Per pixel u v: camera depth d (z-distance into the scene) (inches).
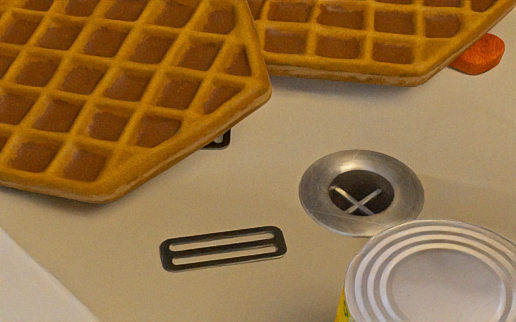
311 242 21.29
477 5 24.20
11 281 6.65
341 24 23.57
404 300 16.16
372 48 22.84
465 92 23.87
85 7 23.63
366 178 22.72
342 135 23.02
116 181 20.39
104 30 23.03
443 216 21.76
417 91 23.86
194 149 21.00
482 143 22.98
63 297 6.61
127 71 22.11
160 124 21.19
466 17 23.62
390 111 23.47
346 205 23.82
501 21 25.29
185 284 20.62
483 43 24.05
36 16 23.55
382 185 22.62
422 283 16.35
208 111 21.14
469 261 16.62
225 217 21.61
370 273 16.44
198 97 21.13
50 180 20.65
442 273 16.47
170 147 20.60
